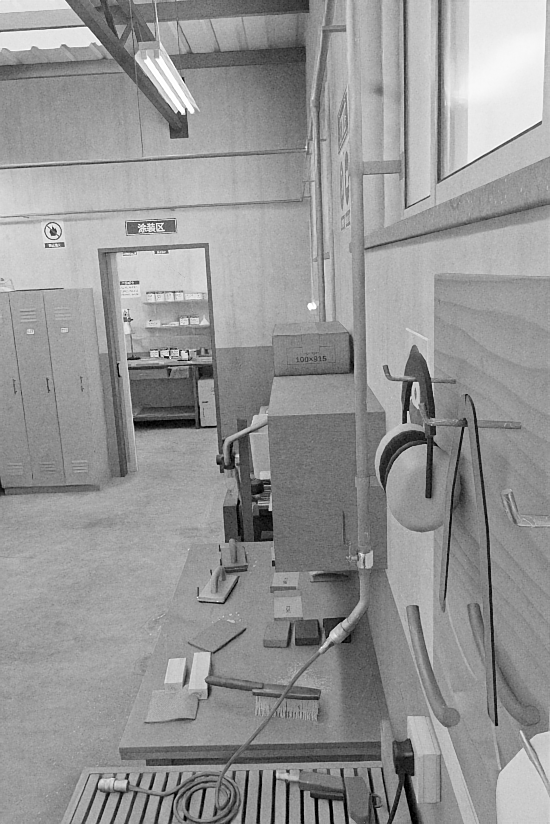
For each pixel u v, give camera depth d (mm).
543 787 330
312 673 1718
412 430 728
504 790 356
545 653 465
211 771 1376
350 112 1034
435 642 862
